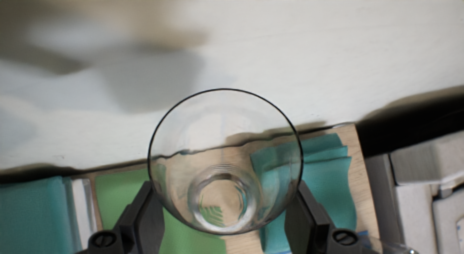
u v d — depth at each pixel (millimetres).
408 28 186
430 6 145
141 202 104
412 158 467
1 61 117
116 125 291
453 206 503
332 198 501
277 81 246
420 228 513
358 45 203
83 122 243
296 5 134
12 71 128
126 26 124
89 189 513
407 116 797
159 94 223
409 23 164
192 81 213
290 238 120
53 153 341
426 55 243
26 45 113
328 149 496
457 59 269
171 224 508
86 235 452
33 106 188
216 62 193
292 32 172
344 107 437
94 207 523
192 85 220
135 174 518
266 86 252
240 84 237
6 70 125
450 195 515
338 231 89
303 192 113
